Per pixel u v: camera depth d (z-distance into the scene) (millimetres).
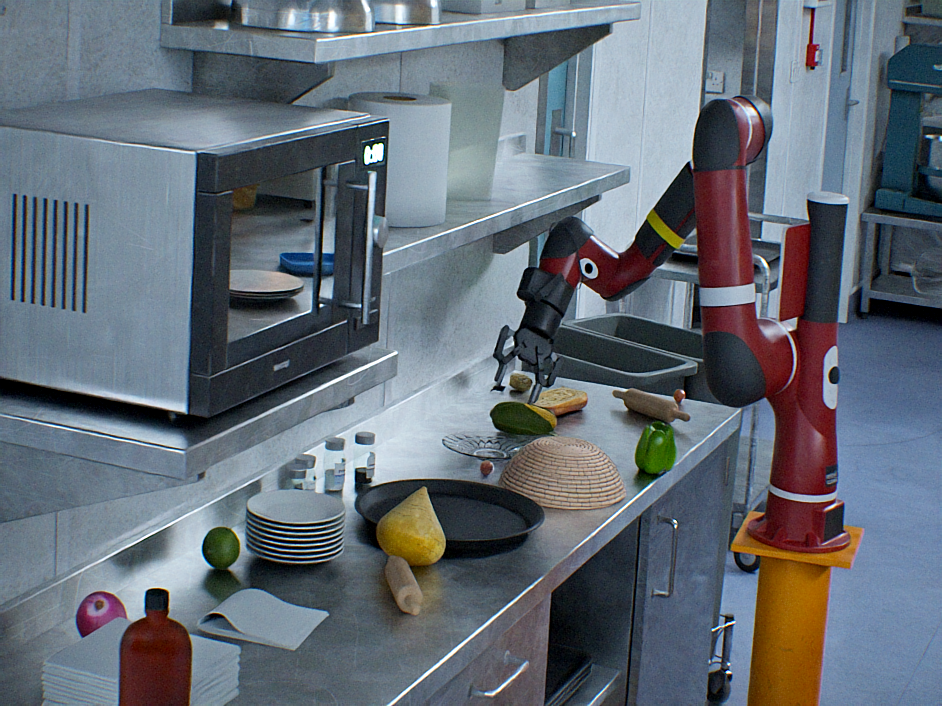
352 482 3936
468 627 3237
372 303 3015
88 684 2762
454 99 4406
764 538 4053
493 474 4057
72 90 3009
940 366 9856
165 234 2568
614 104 6592
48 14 2929
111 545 3275
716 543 4743
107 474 2644
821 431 4034
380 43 3344
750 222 8633
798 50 8887
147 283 2588
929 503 7610
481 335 4725
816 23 9234
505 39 4639
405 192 3702
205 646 2880
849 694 5739
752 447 6623
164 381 2598
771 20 8477
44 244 2638
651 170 7063
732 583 6589
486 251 4691
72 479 2666
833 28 9556
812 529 4044
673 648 4487
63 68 2984
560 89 6312
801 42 8993
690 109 7436
